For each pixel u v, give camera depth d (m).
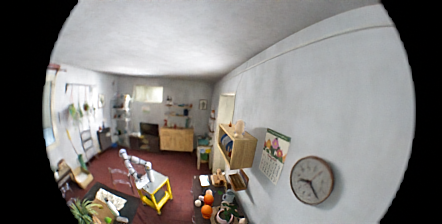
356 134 0.219
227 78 2.003
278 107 0.698
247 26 0.583
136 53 0.981
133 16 0.358
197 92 3.520
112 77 2.180
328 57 0.340
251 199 0.826
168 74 2.424
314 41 0.393
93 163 1.136
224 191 1.172
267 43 0.754
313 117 0.438
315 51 0.408
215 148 2.556
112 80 2.206
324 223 0.190
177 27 0.608
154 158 2.639
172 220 1.023
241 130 0.862
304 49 0.476
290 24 0.457
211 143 2.727
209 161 2.772
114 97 2.352
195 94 3.508
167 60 1.371
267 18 0.465
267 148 0.758
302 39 0.477
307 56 0.463
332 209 0.200
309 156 0.404
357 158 0.192
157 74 2.428
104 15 0.191
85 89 0.972
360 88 0.207
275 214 0.508
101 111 1.824
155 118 3.180
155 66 1.669
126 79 2.650
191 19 0.531
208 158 2.946
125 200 0.577
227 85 1.959
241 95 1.320
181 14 0.469
